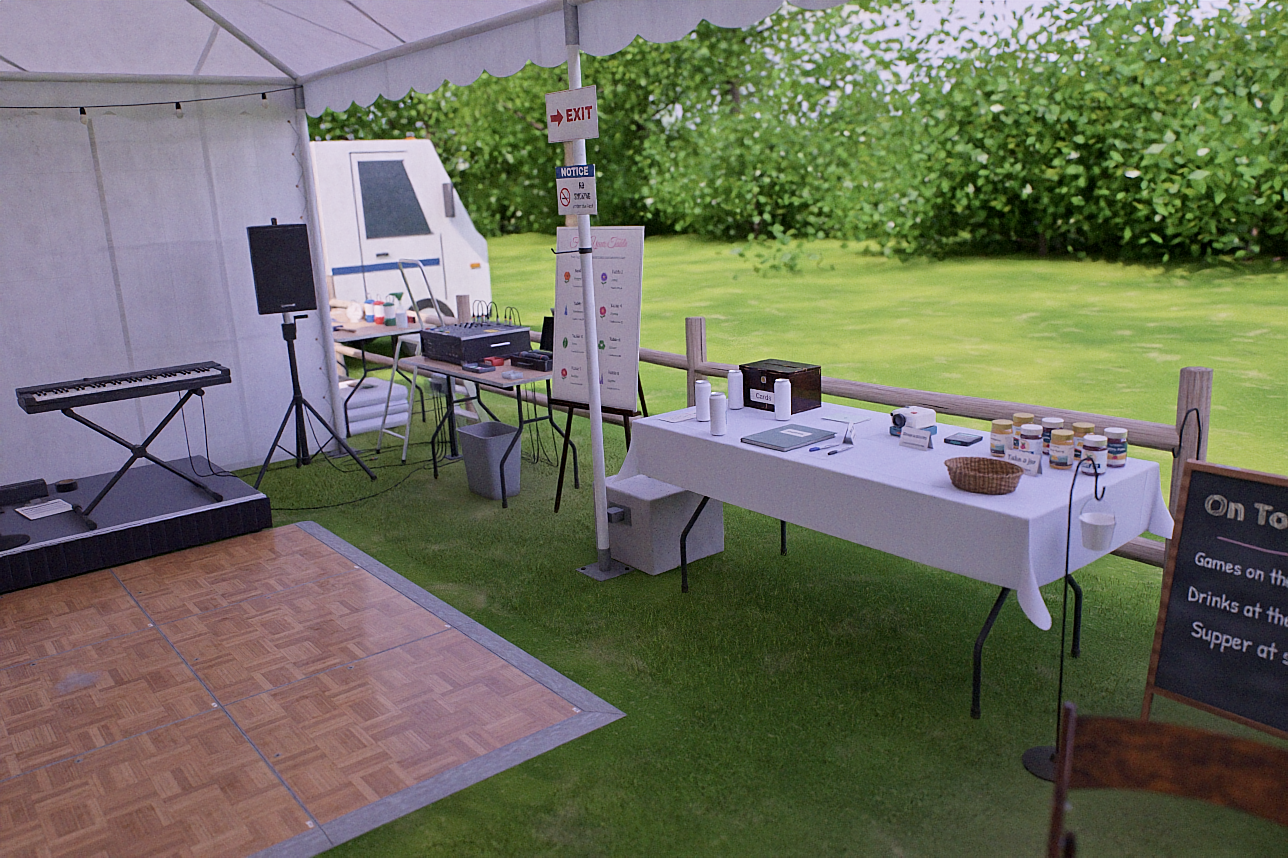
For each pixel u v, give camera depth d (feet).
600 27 13.077
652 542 14.736
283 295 19.263
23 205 18.452
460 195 112.933
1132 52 43.273
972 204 57.836
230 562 16.218
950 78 57.763
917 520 10.435
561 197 14.101
